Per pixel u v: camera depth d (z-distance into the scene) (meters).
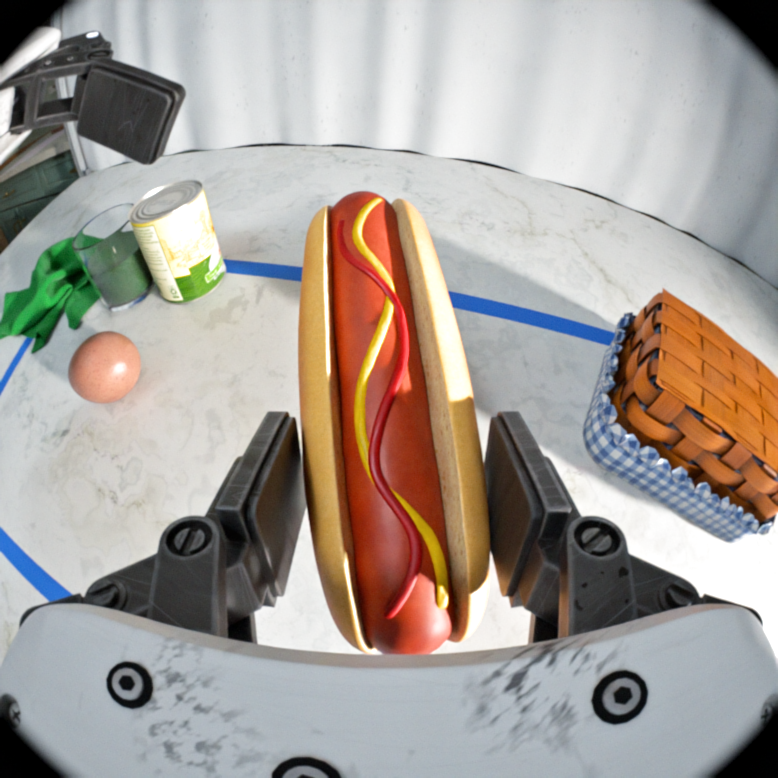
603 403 0.244
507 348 0.318
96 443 0.250
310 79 0.461
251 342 0.311
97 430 0.256
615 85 0.356
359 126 0.535
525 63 0.380
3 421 0.249
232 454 0.255
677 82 0.292
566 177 0.519
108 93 0.062
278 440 0.086
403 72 0.437
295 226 0.411
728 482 0.189
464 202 0.457
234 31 0.378
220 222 0.420
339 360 0.105
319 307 0.104
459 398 0.096
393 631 0.076
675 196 0.468
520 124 0.469
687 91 0.296
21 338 0.313
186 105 0.510
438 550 0.084
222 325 0.322
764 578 0.186
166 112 0.073
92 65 0.051
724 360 0.209
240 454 0.255
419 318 0.111
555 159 0.496
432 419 0.103
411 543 0.083
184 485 0.239
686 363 0.203
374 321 0.102
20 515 0.202
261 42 0.406
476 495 0.089
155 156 0.089
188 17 0.333
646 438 0.219
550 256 0.401
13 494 0.211
